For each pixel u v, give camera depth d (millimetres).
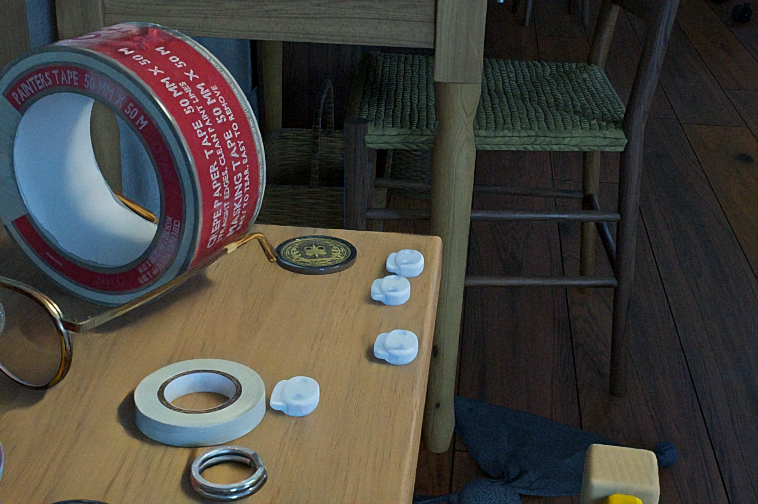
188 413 378
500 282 1645
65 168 487
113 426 384
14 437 376
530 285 1649
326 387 412
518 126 1553
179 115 417
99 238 481
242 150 446
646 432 1642
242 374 403
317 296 482
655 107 3243
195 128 422
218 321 458
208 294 481
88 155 500
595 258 2225
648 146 2902
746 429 1657
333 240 532
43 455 367
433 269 512
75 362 424
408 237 545
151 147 422
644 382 1777
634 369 1815
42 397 400
